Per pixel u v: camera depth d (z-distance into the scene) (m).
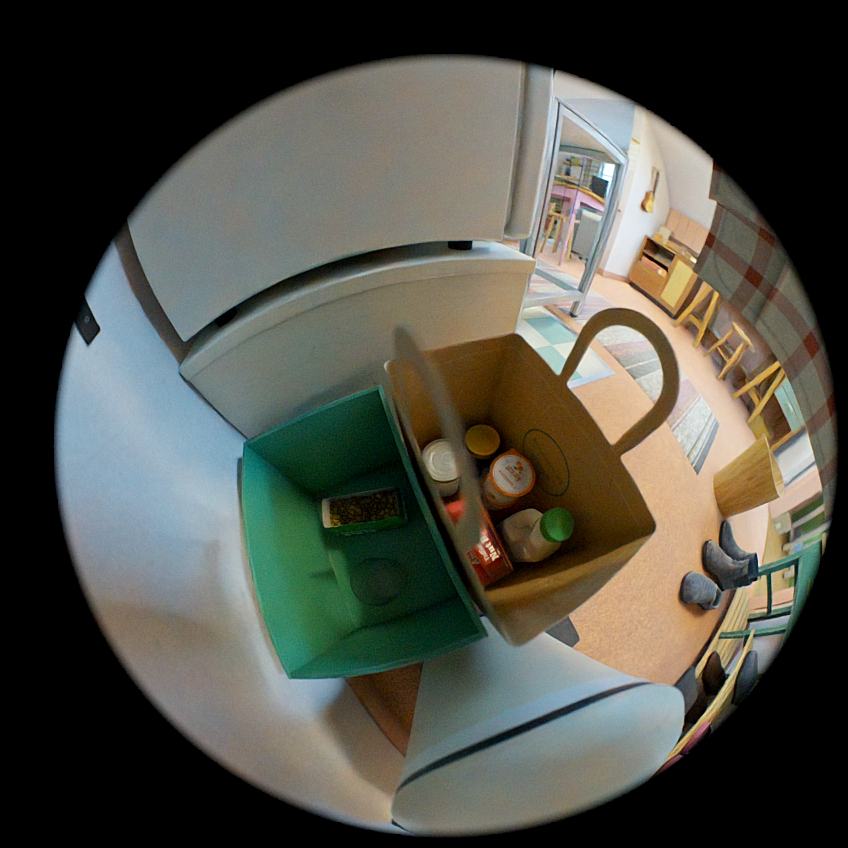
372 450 0.395
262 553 0.193
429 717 0.094
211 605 0.095
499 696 0.092
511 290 0.267
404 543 0.398
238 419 0.241
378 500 0.399
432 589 0.358
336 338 0.233
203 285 0.092
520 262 0.224
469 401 0.365
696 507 0.414
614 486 0.199
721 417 0.638
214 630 0.079
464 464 0.066
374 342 0.264
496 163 0.102
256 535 0.197
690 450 0.513
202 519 0.137
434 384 0.066
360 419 0.313
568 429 0.248
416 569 0.376
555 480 0.307
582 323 0.814
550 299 0.645
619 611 0.313
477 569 0.309
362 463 0.418
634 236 0.987
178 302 0.081
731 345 0.807
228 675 0.055
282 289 0.181
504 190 0.137
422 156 0.087
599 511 0.231
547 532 0.233
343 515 0.379
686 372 0.776
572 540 0.303
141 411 0.070
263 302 0.168
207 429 0.183
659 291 1.212
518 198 0.149
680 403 0.627
